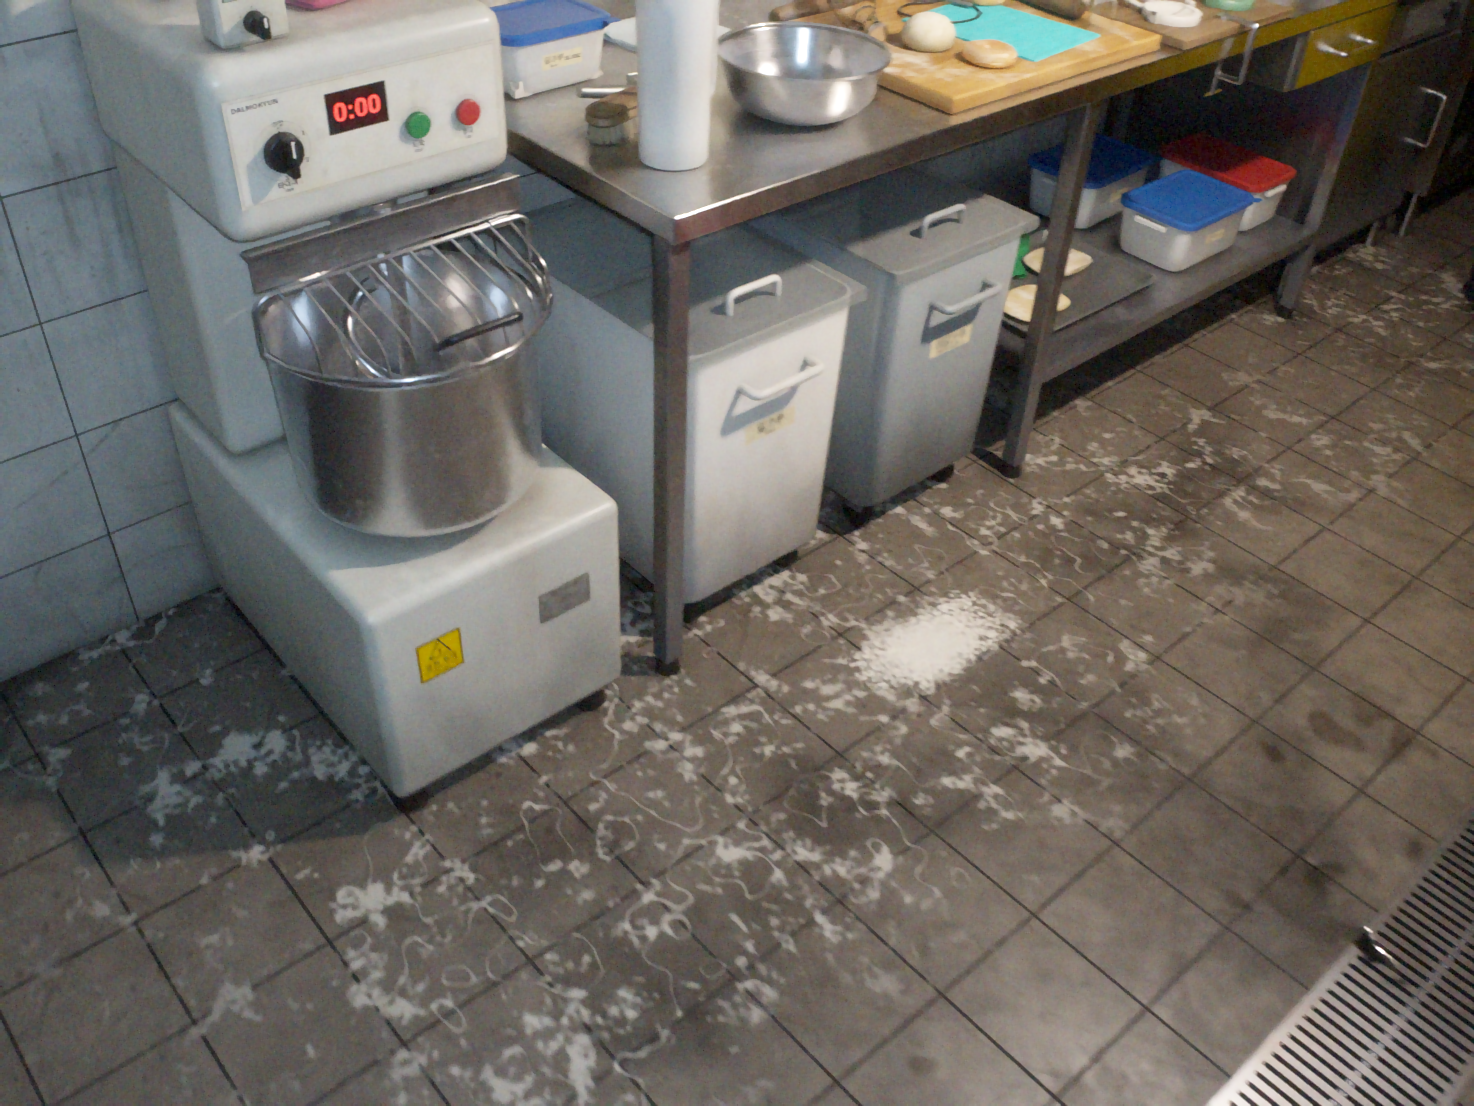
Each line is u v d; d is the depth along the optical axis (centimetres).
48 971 172.7
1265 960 181.6
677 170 176.4
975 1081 166.3
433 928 181.1
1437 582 248.5
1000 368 303.6
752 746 209.9
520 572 181.7
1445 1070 168.6
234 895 183.8
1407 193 396.1
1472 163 372.8
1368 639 235.0
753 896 187.4
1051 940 183.3
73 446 201.8
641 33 166.3
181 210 167.1
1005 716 217.0
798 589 240.1
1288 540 257.0
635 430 208.4
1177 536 256.7
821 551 248.9
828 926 183.9
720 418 200.5
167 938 177.8
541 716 201.7
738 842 194.9
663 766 205.9
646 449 208.3
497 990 174.0
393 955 177.5
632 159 179.3
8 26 165.4
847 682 221.9
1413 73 316.3
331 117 150.7
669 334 179.0
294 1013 169.9
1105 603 240.2
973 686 222.2
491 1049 167.3
